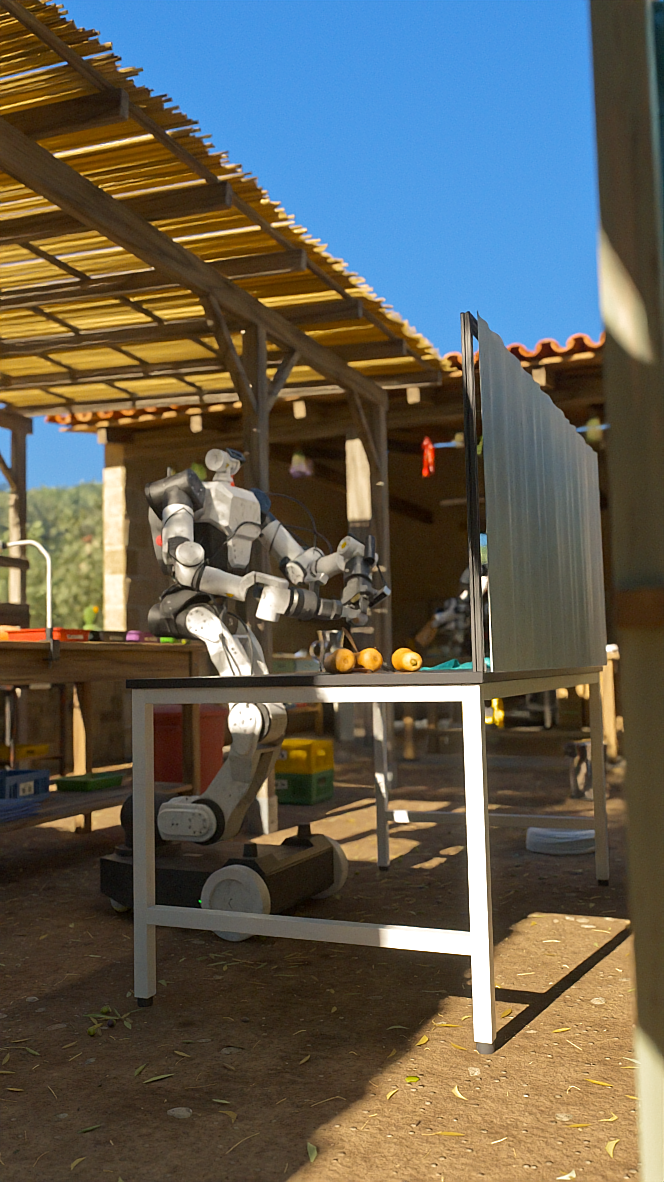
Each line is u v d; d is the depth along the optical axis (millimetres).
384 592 3054
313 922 2082
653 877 730
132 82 3120
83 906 3200
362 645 7735
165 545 2838
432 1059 1899
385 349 5584
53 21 2822
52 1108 1721
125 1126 1646
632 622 733
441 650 12587
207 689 2214
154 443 8619
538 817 3422
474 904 1945
